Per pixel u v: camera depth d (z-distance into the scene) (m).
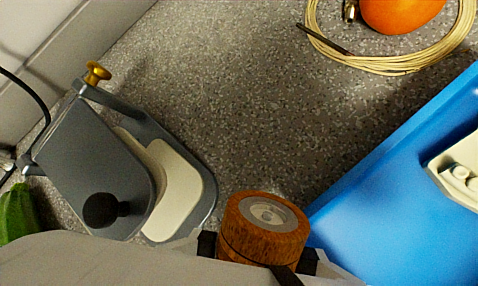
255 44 0.260
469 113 0.184
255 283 0.089
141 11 0.316
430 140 0.188
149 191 0.167
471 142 0.170
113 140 0.187
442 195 0.178
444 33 0.206
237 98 0.252
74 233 0.108
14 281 0.074
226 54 0.268
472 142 0.170
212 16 0.286
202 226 0.232
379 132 0.204
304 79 0.235
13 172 0.333
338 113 0.218
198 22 0.291
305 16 0.247
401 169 0.190
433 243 0.173
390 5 0.183
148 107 0.285
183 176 0.235
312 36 0.238
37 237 0.099
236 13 0.277
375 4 0.190
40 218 0.299
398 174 0.190
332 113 0.220
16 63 0.280
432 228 0.175
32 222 0.270
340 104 0.219
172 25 0.302
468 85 0.176
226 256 0.130
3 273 0.076
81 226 0.277
